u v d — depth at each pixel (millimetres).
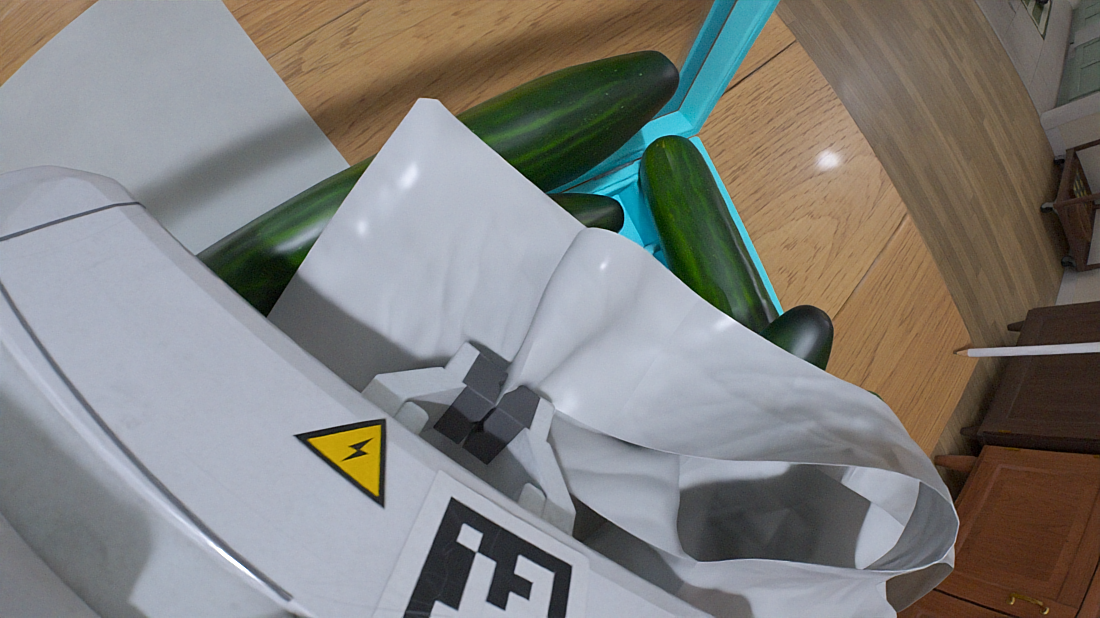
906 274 352
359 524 62
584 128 152
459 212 130
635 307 147
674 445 129
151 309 62
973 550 978
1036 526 875
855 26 1496
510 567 72
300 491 60
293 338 126
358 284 126
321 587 52
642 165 239
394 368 140
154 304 63
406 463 76
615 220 216
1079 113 1785
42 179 57
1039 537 846
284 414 67
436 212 128
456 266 135
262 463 59
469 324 145
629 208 269
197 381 60
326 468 65
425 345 141
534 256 146
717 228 214
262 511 54
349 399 78
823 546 155
